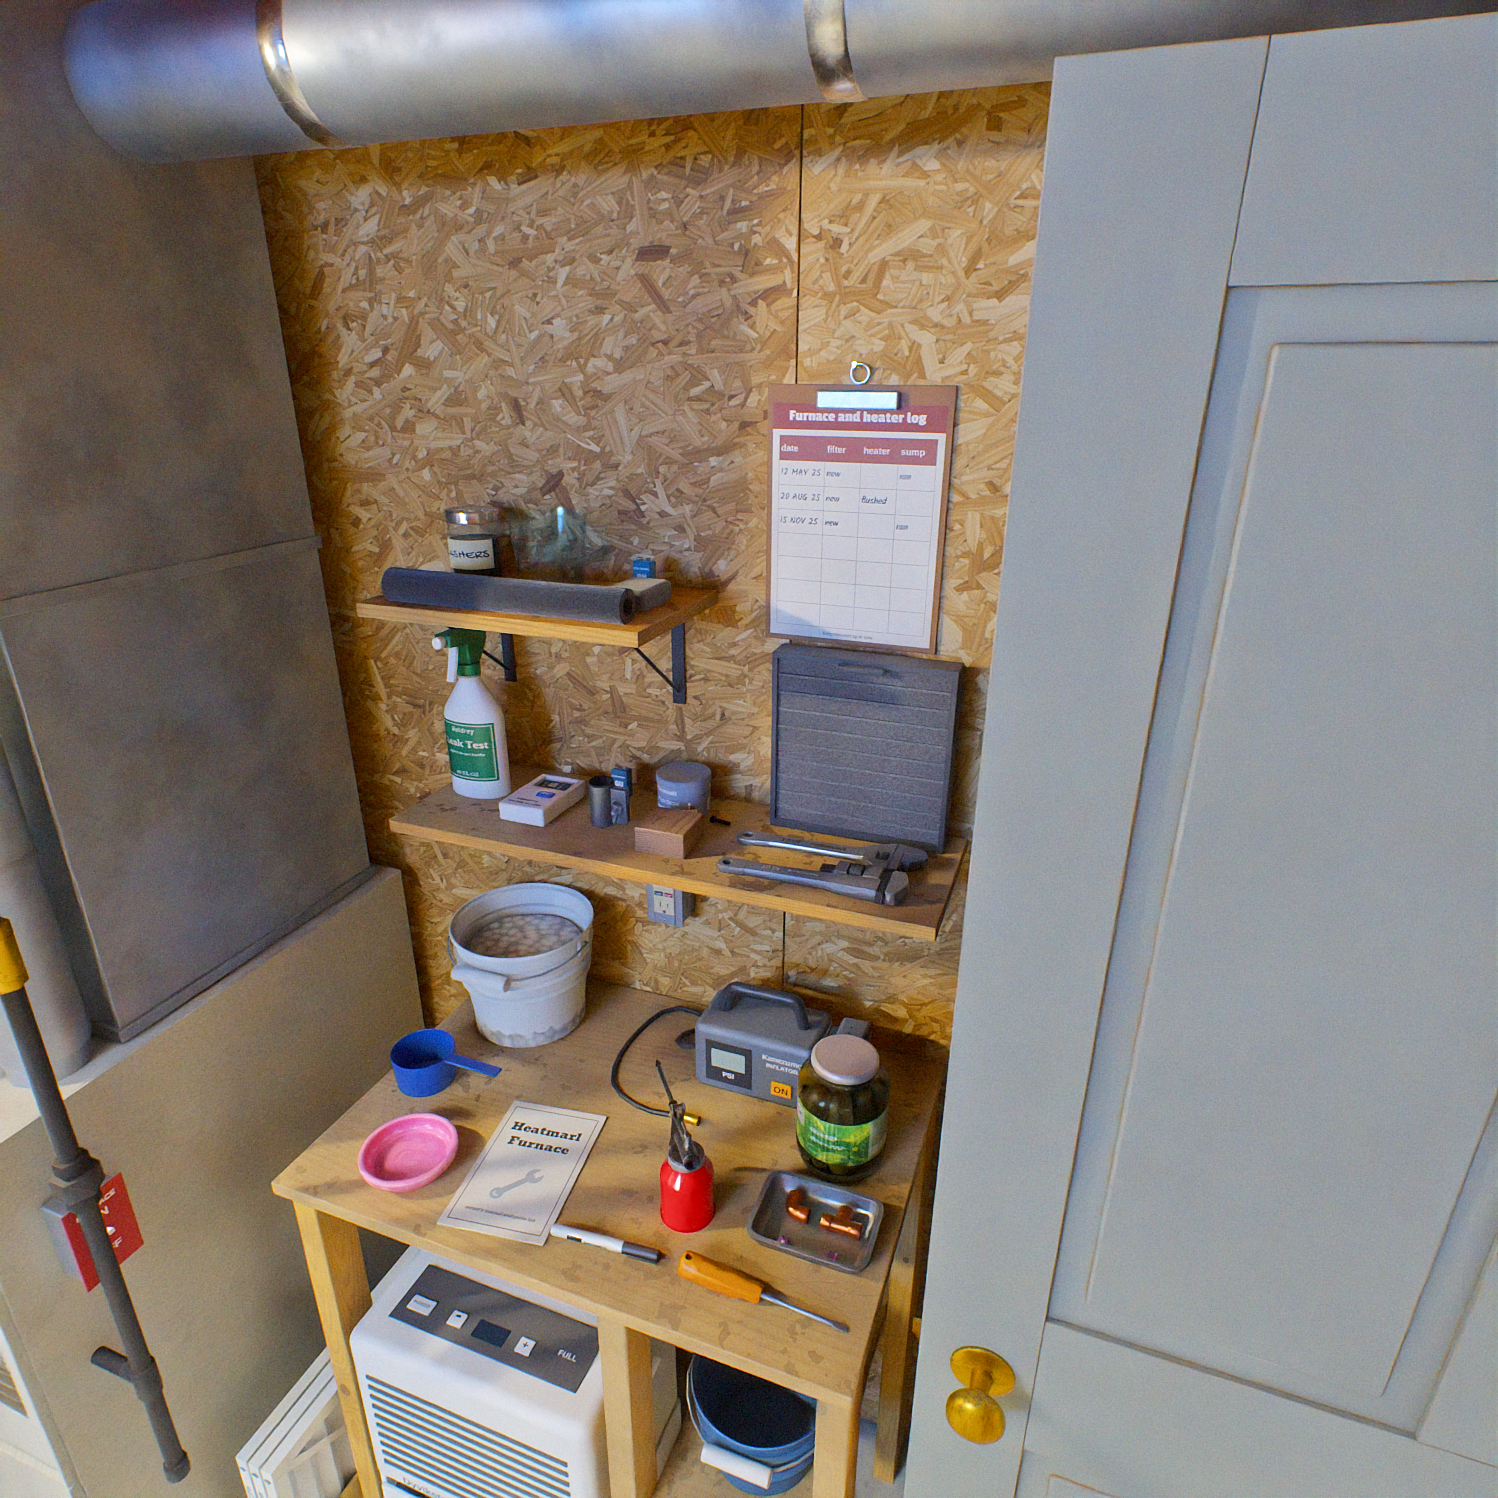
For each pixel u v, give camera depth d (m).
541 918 1.552
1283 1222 0.751
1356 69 0.496
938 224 1.042
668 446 1.244
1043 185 0.563
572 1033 1.492
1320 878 0.649
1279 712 0.621
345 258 1.316
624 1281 1.088
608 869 1.222
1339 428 0.555
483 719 1.349
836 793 1.271
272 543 1.335
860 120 1.033
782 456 1.189
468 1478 1.316
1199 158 0.532
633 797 1.406
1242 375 0.567
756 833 1.281
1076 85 0.540
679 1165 1.128
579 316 1.225
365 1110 1.337
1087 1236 0.829
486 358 1.293
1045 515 0.627
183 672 1.233
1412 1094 0.678
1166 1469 0.883
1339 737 0.613
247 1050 1.385
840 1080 1.166
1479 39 0.476
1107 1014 0.747
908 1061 1.434
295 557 1.377
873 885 1.127
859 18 0.740
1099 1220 0.819
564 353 1.250
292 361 1.407
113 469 1.110
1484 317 0.518
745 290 1.139
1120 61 0.529
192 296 1.173
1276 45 0.504
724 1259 1.116
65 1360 1.181
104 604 1.123
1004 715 0.685
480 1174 1.228
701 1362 1.308
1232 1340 0.808
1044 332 0.590
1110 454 0.600
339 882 1.552
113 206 1.069
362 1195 1.200
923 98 1.005
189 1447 1.386
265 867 1.404
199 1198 1.341
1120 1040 0.751
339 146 0.997
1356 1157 0.710
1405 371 0.535
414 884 1.709
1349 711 0.606
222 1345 1.419
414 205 1.252
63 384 1.046
